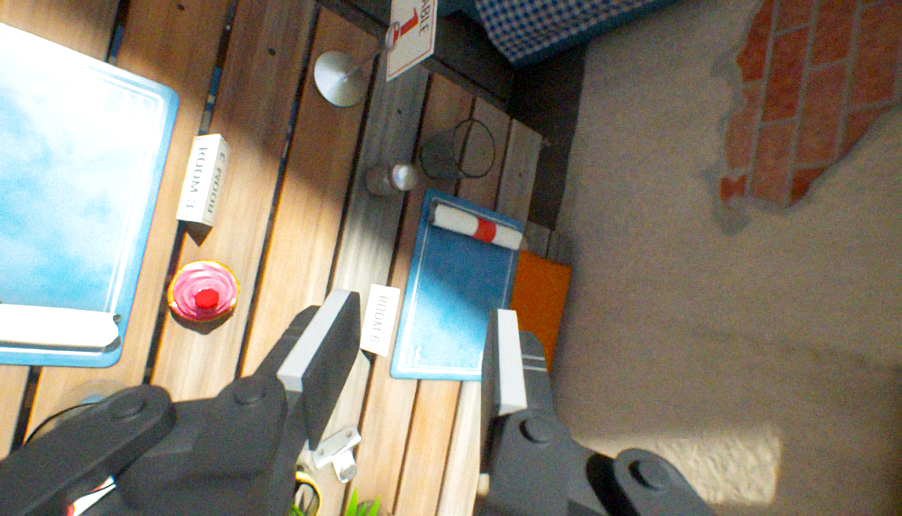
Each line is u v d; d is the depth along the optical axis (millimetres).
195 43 435
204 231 453
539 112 1562
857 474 746
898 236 760
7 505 55
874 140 810
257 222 485
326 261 538
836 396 786
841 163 843
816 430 799
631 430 1076
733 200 987
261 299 494
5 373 369
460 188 660
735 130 1012
